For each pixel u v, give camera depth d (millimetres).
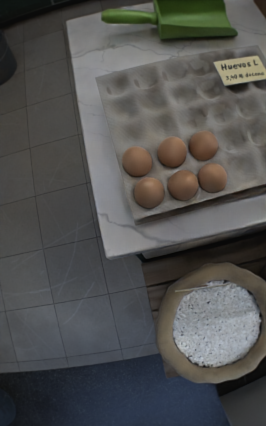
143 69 541
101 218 582
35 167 1597
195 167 497
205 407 1339
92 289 1475
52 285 1490
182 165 504
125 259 1488
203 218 570
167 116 521
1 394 1361
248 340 898
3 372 1429
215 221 568
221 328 904
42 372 1419
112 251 571
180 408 1348
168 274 1306
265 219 562
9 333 1462
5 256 1529
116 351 1418
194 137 485
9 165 1611
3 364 1436
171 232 570
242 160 506
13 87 1699
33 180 1585
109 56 642
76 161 1585
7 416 1286
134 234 573
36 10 1755
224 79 515
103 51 646
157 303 1289
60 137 1615
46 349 1439
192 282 903
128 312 1446
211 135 475
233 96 515
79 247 1512
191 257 1311
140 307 1447
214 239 1166
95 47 650
